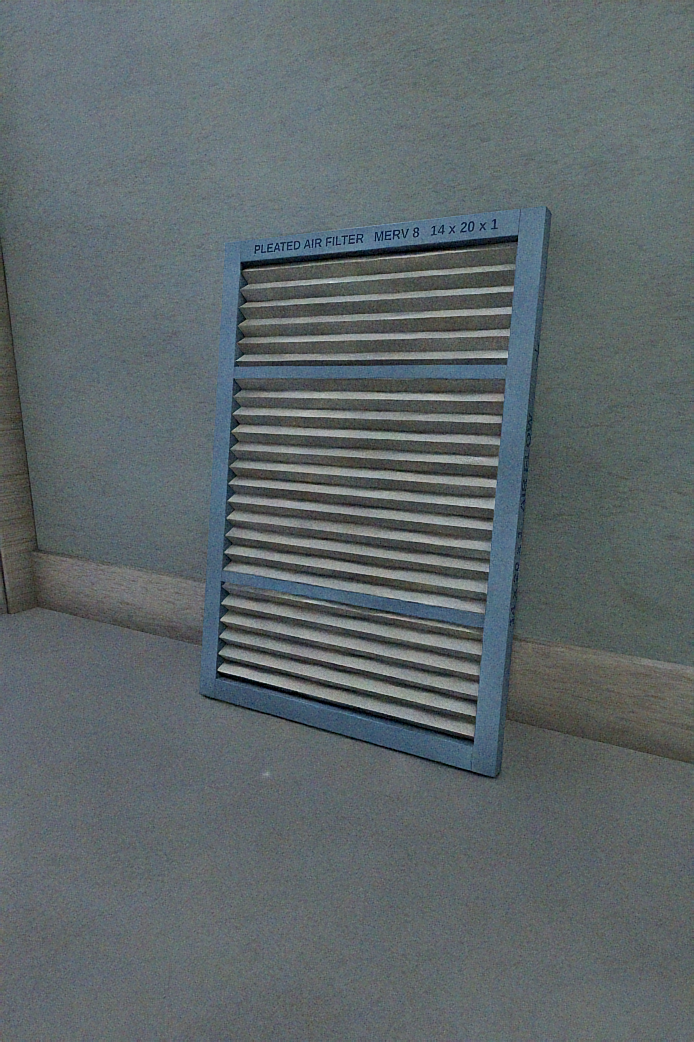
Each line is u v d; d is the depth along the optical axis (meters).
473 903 0.499
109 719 0.761
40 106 0.912
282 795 0.625
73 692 0.824
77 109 0.883
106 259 0.910
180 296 0.863
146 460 0.948
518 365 0.617
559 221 0.635
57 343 0.986
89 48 0.854
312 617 0.737
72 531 1.053
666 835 0.565
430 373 0.658
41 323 0.994
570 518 0.684
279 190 0.767
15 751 0.703
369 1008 0.421
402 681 0.692
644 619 0.669
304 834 0.574
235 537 0.779
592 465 0.664
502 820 0.587
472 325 0.650
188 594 0.941
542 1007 0.419
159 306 0.882
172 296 0.869
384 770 0.660
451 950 0.460
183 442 0.909
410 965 0.450
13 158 0.955
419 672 0.686
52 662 0.906
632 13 0.575
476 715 0.646
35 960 0.458
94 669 0.884
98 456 0.992
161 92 0.816
